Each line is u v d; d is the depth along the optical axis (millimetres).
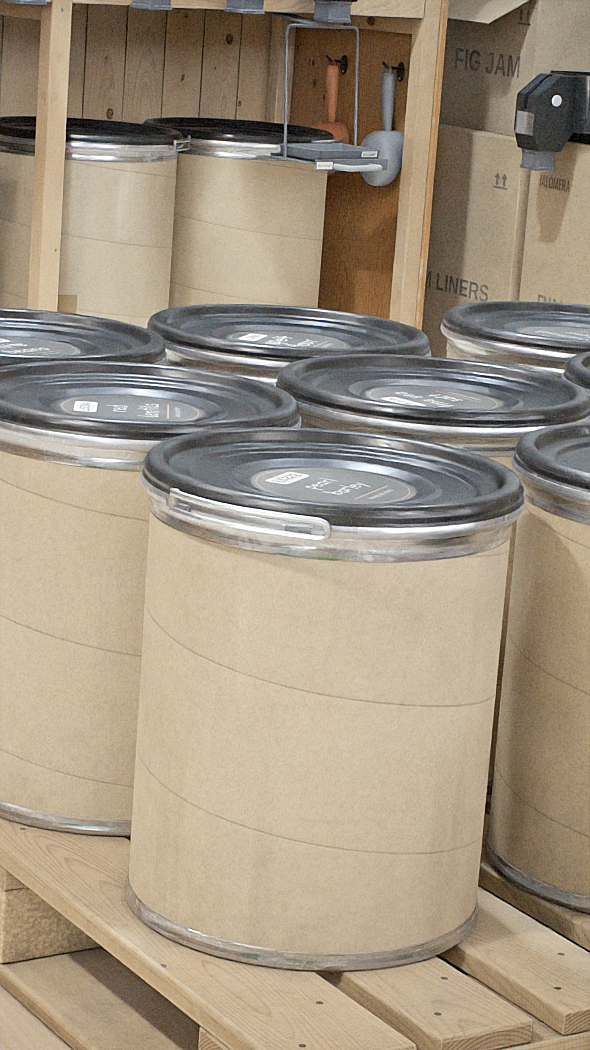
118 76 5115
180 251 4948
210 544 2143
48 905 2468
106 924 2262
